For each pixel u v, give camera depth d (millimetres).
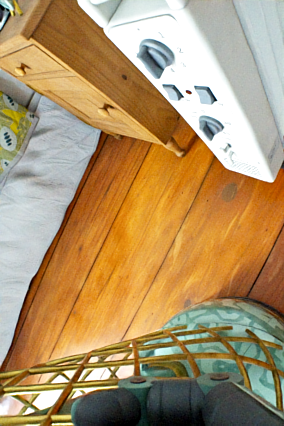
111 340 852
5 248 1034
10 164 893
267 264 613
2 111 793
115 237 963
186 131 881
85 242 1062
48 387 221
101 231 1018
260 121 387
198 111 395
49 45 418
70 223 1159
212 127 396
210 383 60
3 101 792
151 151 960
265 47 337
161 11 218
